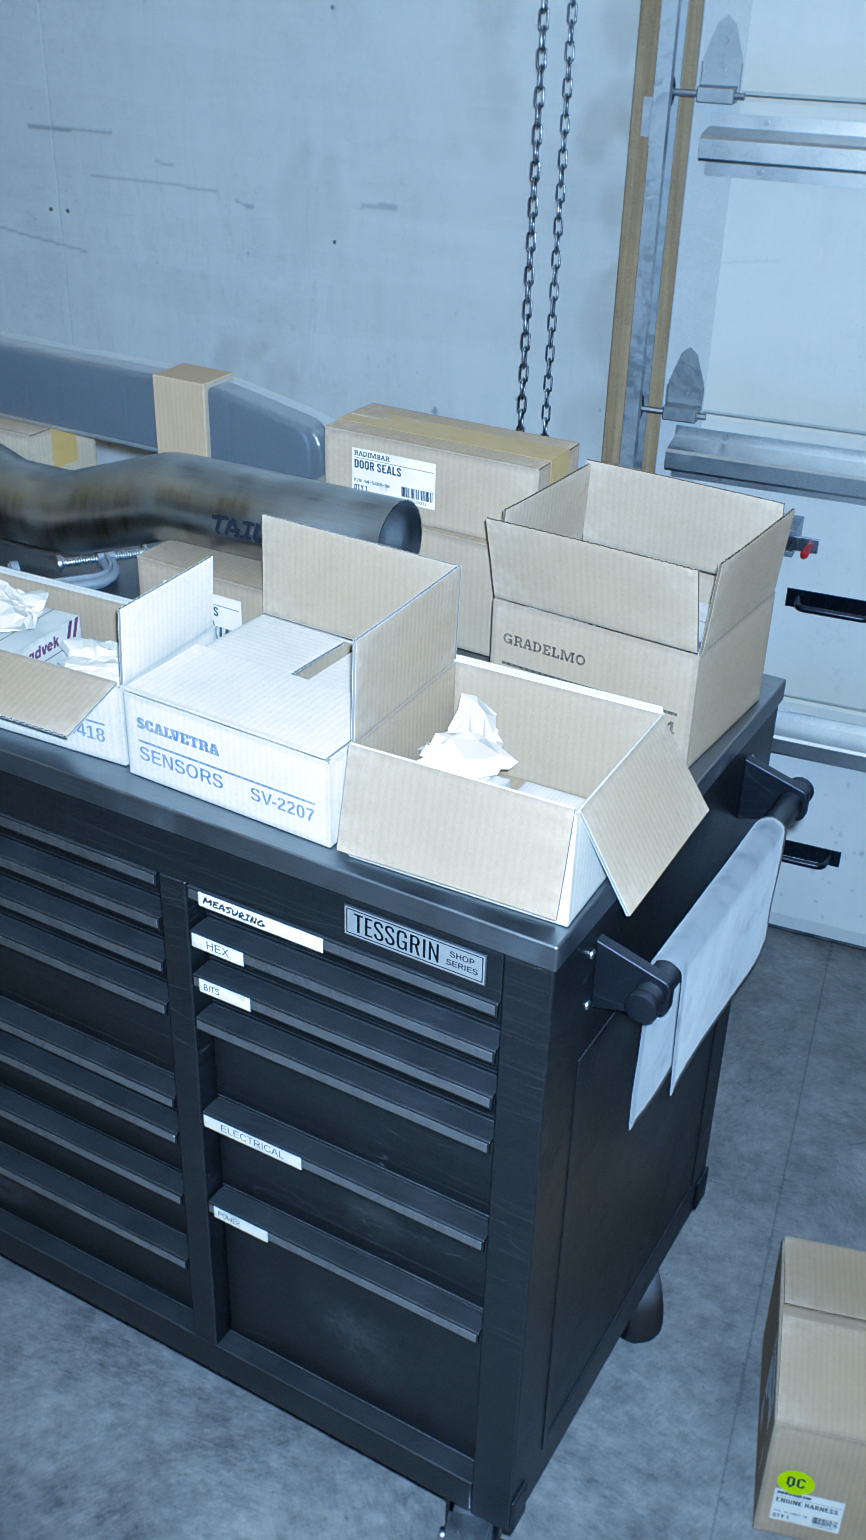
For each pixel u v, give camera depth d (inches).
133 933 64.18
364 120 106.55
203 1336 73.73
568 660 62.14
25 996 70.74
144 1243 72.67
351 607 61.96
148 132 113.31
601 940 55.07
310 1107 63.46
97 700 58.01
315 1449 79.66
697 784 60.62
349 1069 60.50
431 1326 65.73
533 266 98.19
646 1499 77.69
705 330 100.79
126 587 75.97
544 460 65.93
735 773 66.05
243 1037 62.07
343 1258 65.81
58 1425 80.56
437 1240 62.97
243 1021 62.89
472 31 100.99
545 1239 59.92
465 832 51.57
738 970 63.32
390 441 68.02
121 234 118.13
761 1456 76.30
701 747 62.11
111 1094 69.57
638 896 51.32
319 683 58.58
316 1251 66.11
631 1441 80.53
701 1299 88.71
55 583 67.10
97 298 121.63
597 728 57.44
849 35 89.72
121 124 113.86
